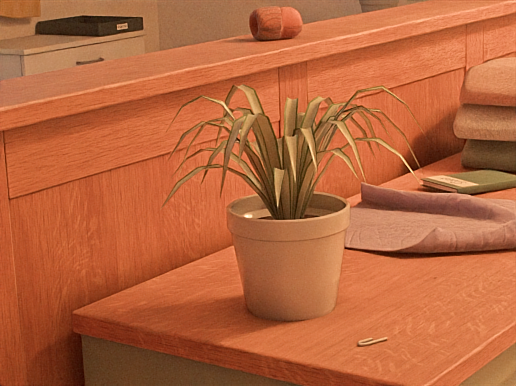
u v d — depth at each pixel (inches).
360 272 57.84
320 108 70.56
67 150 53.91
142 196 58.59
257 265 50.98
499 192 72.17
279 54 64.79
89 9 201.27
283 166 50.07
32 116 50.60
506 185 72.64
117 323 52.38
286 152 49.40
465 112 77.74
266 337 49.73
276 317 51.56
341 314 52.12
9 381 52.47
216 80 60.59
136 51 191.16
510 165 76.74
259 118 48.37
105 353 53.98
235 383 49.89
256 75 64.99
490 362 50.70
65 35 187.76
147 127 58.17
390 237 63.37
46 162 52.93
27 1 185.28
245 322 51.59
